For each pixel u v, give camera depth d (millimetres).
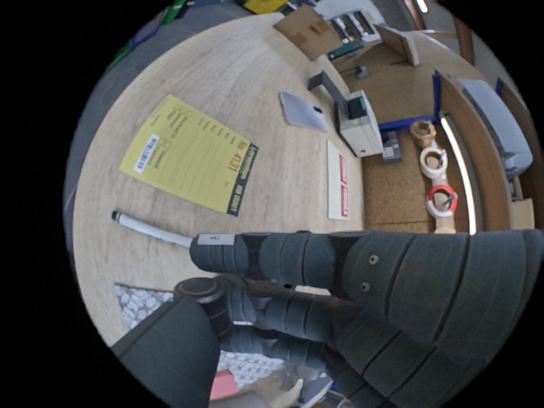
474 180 195
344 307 54
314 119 291
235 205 149
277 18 193
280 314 58
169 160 88
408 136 490
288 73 237
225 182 140
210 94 113
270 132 196
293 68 254
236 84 141
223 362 81
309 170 271
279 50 212
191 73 82
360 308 51
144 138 61
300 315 56
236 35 110
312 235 64
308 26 188
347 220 399
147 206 71
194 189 112
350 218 428
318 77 285
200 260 58
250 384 89
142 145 60
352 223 441
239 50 128
